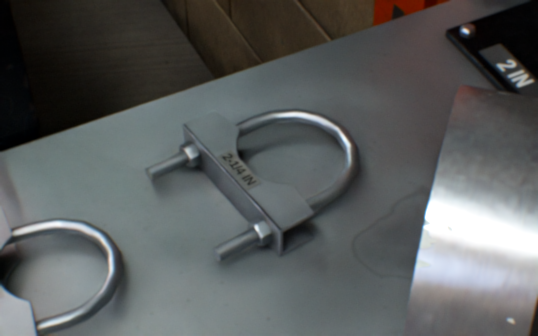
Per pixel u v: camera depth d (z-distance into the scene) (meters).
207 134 0.589
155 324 0.528
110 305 0.537
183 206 0.582
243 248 0.548
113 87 1.918
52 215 0.579
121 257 0.544
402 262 0.552
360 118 0.627
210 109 0.635
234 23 1.708
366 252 0.557
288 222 0.544
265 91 0.645
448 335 0.396
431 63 0.659
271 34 1.567
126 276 0.549
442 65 0.658
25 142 0.928
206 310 0.533
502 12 0.683
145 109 0.636
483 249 0.390
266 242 0.552
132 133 0.622
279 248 0.550
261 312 0.532
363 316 0.529
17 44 0.854
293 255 0.557
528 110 0.426
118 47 1.995
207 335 0.523
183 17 1.971
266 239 0.550
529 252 0.387
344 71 0.656
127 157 0.608
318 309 0.532
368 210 0.577
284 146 0.612
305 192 0.587
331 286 0.542
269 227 0.549
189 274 0.549
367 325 0.525
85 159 0.608
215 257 0.547
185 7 1.938
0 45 0.847
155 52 1.982
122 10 2.071
